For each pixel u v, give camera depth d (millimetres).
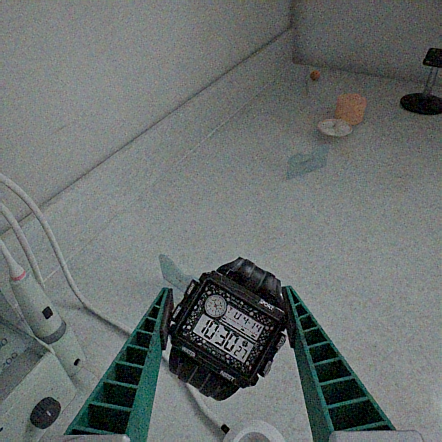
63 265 427
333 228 541
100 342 419
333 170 645
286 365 392
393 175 630
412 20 830
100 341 420
